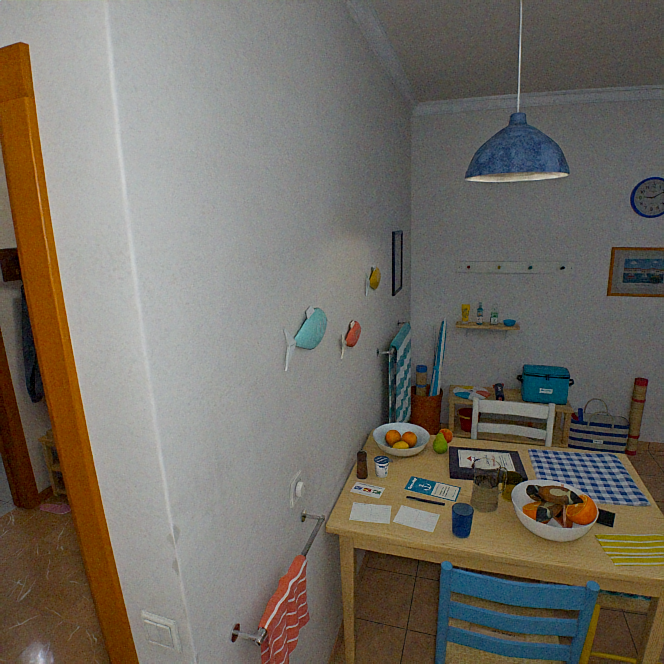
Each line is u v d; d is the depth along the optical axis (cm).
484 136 316.6
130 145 60.4
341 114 156.2
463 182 328.6
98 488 76.4
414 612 200.9
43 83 60.1
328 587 166.5
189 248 75.0
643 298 309.2
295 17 112.8
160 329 68.7
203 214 78.4
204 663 83.6
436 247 346.1
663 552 132.5
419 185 338.9
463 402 330.8
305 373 132.5
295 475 127.0
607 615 191.9
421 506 163.6
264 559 109.4
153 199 65.7
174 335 72.2
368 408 221.9
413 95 296.3
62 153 61.8
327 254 147.8
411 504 165.1
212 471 84.9
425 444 195.7
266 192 102.1
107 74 56.6
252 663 104.4
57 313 67.4
